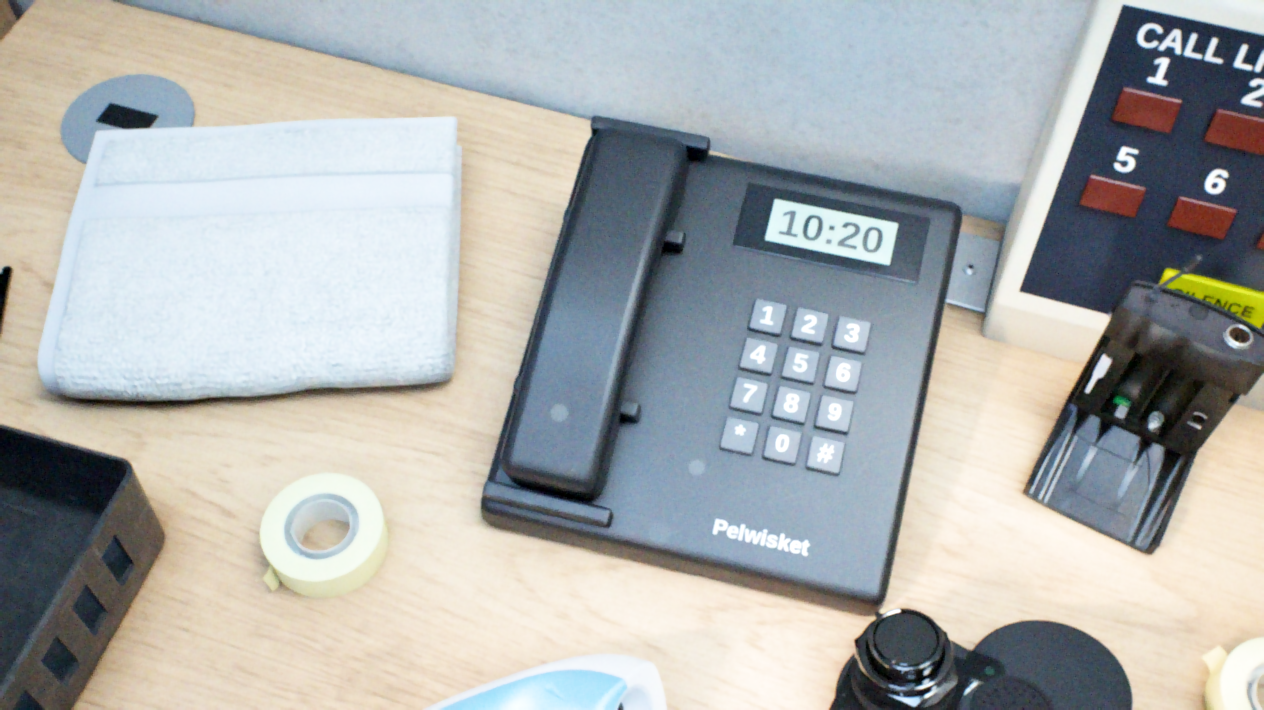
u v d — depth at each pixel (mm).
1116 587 602
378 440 642
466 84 787
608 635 587
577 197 608
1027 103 661
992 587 602
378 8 758
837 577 581
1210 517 623
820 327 613
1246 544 615
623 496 598
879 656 527
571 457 573
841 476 595
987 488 630
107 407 651
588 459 572
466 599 596
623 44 719
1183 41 555
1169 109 570
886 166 729
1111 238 616
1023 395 660
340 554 587
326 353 632
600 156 615
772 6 664
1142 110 574
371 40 782
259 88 775
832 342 612
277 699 570
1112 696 540
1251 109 563
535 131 757
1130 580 604
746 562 586
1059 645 559
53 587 593
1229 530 619
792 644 586
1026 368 669
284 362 632
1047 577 605
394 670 577
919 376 607
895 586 602
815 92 702
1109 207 605
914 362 609
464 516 620
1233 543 615
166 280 654
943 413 654
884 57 667
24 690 522
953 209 632
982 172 709
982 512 623
